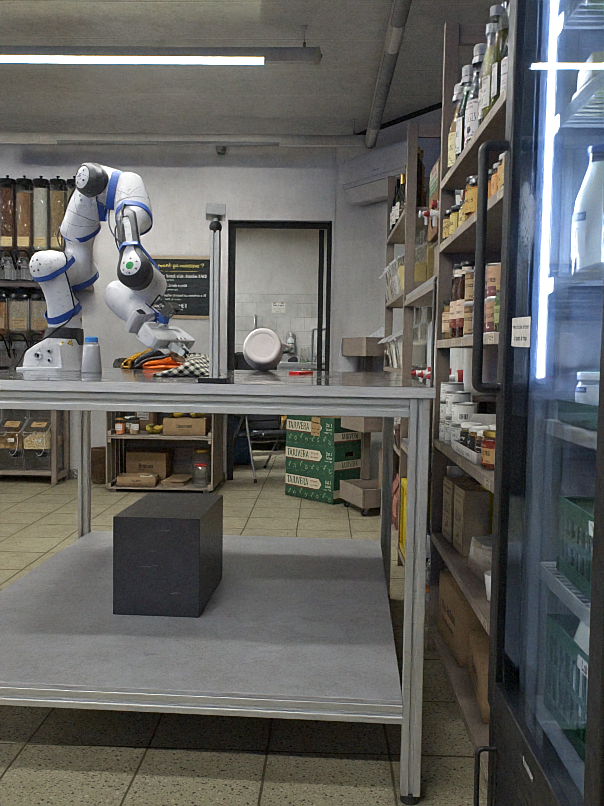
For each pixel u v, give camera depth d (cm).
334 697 167.2
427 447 162.4
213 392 163.9
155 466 561.0
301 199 572.4
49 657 186.4
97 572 258.7
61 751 187.7
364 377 227.9
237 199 573.8
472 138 194.0
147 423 563.9
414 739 166.5
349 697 167.1
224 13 356.5
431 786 174.9
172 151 573.0
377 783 175.7
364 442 499.9
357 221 550.4
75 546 292.7
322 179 571.0
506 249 138.5
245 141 512.5
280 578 254.9
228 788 172.8
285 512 475.2
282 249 822.7
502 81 171.2
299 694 168.2
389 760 185.8
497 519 141.7
